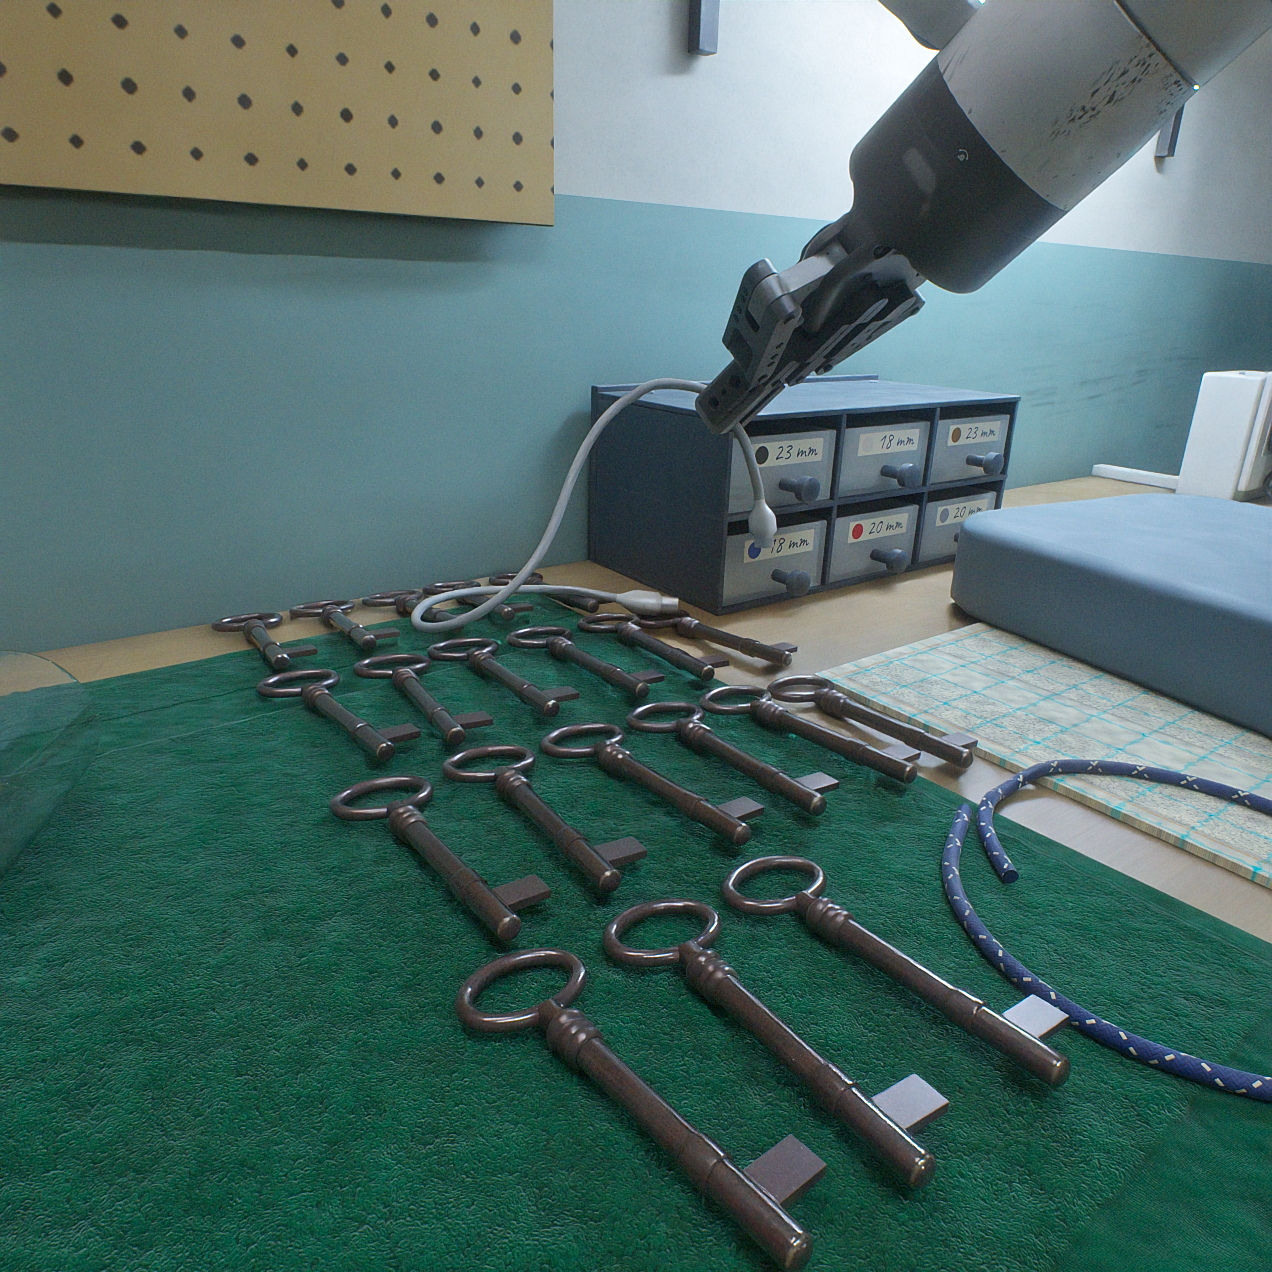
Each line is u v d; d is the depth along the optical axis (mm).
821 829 327
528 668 458
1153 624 444
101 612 486
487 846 311
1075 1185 197
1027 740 398
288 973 251
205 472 496
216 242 466
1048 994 245
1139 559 473
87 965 252
